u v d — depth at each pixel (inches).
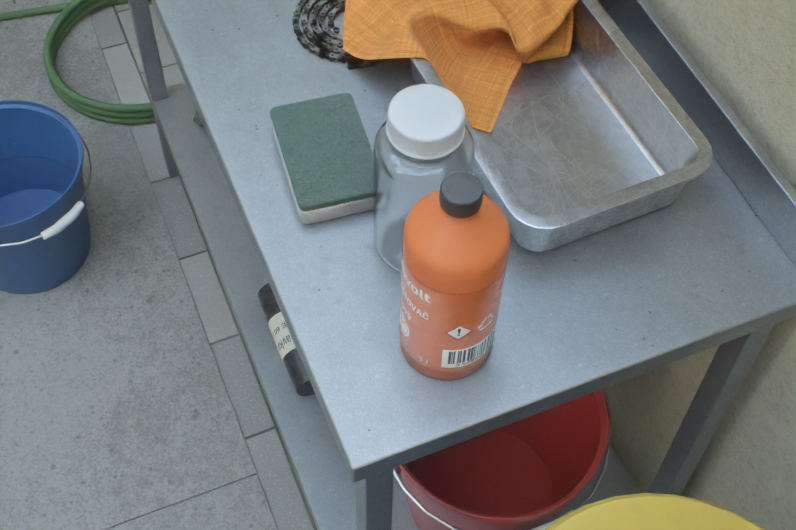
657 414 64.44
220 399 77.78
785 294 43.14
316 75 49.22
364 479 41.80
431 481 65.06
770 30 43.49
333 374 40.67
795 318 48.01
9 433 75.93
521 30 48.30
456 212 34.25
